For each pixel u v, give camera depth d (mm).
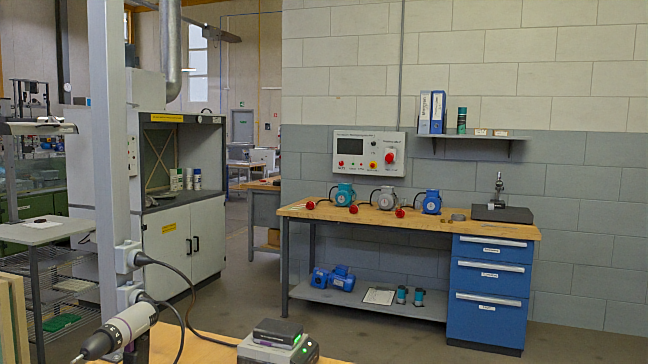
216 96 17067
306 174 3809
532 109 3143
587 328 3183
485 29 3189
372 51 3490
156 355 1129
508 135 3219
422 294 3129
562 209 3152
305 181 3821
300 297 3282
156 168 3858
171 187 3876
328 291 3396
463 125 3158
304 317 3298
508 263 2681
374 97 3527
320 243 3840
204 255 3744
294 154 3826
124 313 848
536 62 3100
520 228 2724
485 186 3316
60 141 7816
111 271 1088
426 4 3307
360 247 3718
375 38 3469
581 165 3078
